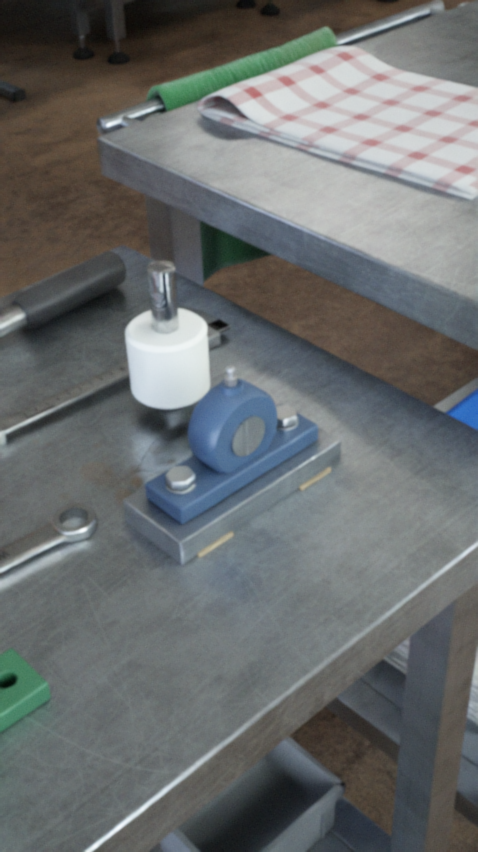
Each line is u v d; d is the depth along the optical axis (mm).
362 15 4315
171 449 793
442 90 1118
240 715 600
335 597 669
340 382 854
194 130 1070
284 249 925
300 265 919
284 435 746
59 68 3935
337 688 651
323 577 683
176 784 569
